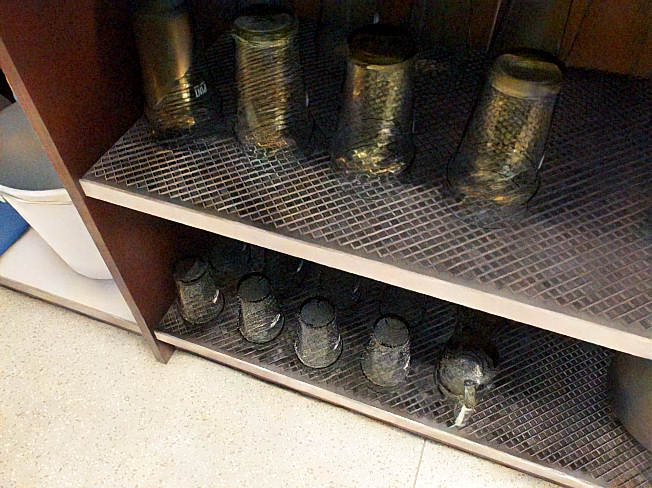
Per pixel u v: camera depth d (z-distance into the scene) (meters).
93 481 0.755
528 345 0.779
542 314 0.447
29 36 0.455
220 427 0.805
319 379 0.749
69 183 0.558
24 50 0.454
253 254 0.898
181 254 0.822
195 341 0.791
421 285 0.478
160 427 0.806
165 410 0.824
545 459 0.673
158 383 0.854
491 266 0.475
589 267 0.476
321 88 0.662
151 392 0.844
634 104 0.636
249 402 0.831
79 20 0.503
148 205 0.545
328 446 0.785
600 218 0.512
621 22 0.639
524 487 0.745
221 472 0.762
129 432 0.801
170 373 0.865
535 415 0.711
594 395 0.725
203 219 0.527
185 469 0.765
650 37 0.639
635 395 0.645
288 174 0.557
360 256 0.487
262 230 0.509
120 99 0.589
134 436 0.797
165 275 0.792
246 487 0.748
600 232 0.502
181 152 0.583
